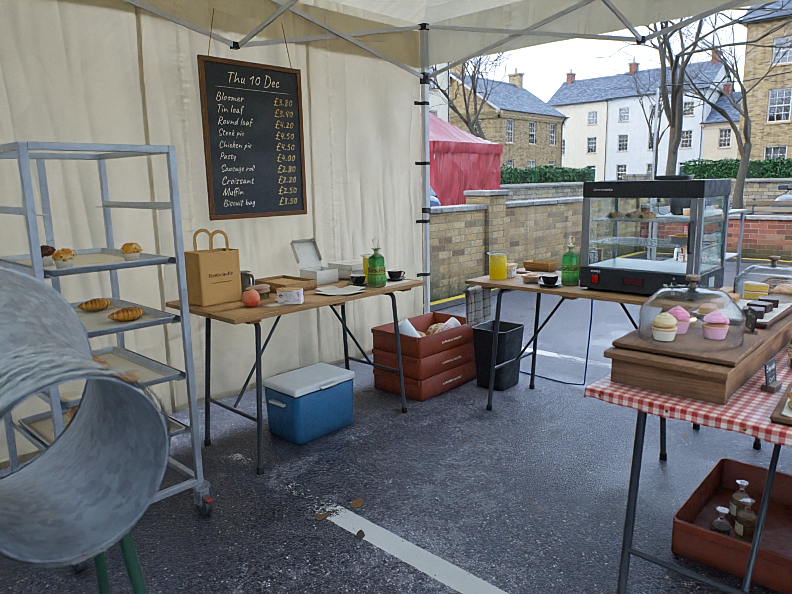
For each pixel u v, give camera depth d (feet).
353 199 12.416
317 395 9.993
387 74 12.757
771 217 28.933
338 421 10.436
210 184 9.861
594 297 9.259
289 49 10.898
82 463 3.491
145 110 9.205
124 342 8.934
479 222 22.478
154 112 9.313
